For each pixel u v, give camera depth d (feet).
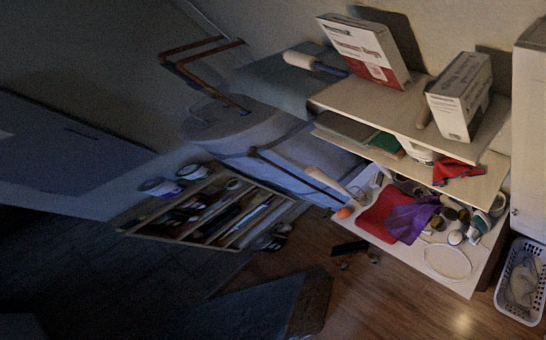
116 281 5.712
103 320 5.180
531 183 2.314
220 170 4.642
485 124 1.817
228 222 5.032
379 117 1.860
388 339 5.013
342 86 2.169
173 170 4.390
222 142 3.791
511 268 6.009
